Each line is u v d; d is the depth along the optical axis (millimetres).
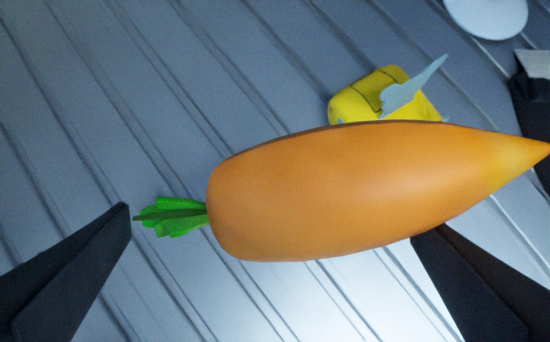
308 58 411
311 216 133
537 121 389
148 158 384
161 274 369
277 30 419
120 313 360
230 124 393
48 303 99
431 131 135
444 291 130
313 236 135
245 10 440
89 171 383
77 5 430
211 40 424
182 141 388
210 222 145
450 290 125
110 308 361
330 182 131
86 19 425
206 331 356
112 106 398
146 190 376
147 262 360
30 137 390
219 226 142
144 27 421
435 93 401
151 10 427
